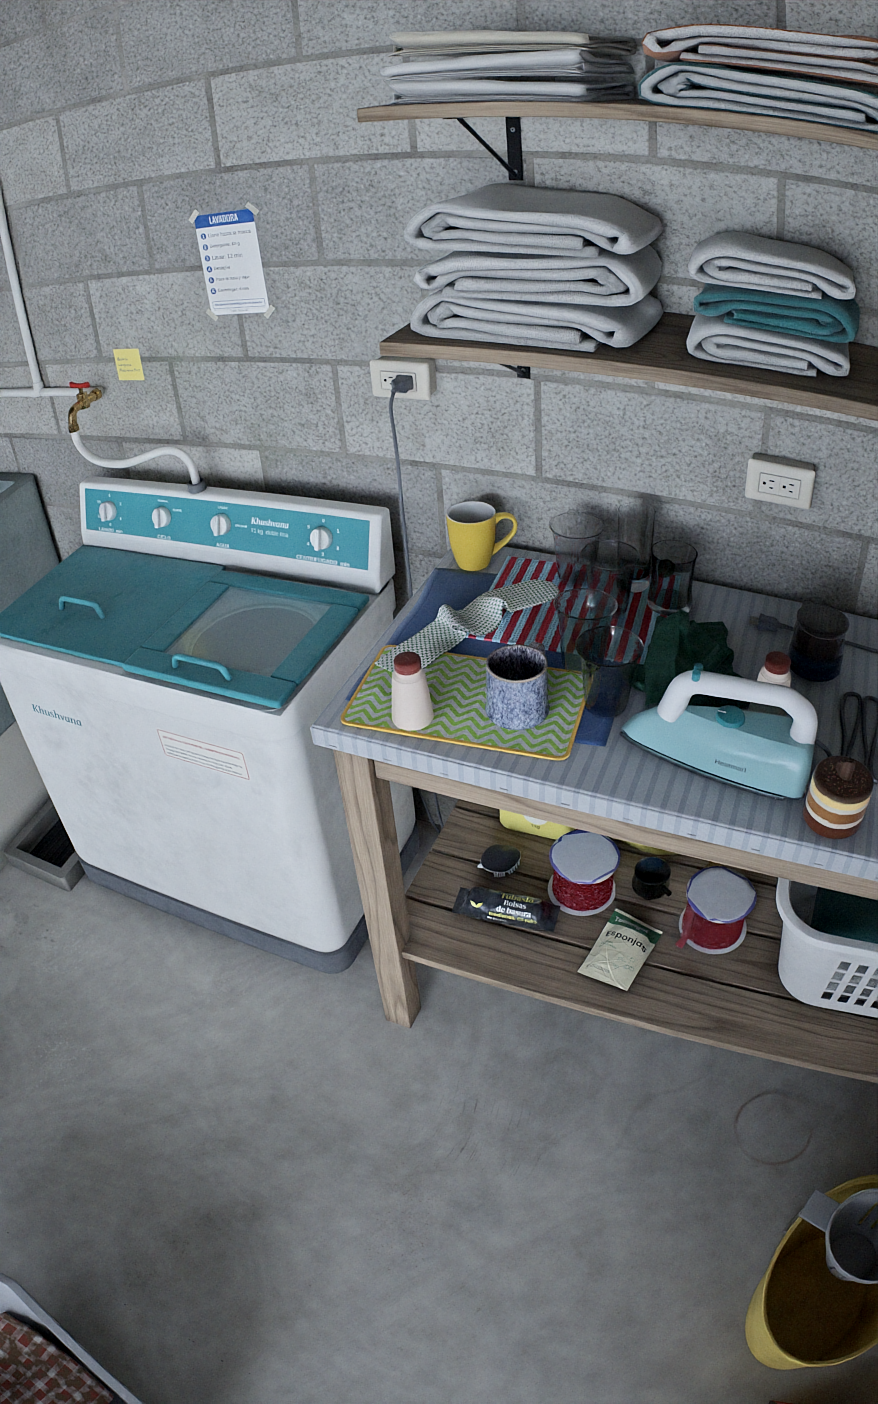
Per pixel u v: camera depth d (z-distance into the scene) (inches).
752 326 42.94
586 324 45.87
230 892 77.61
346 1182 65.26
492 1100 70.23
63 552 91.88
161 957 83.17
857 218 43.66
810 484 54.32
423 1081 72.05
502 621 60.80
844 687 53.56
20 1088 71.96
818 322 41.71
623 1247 59.20
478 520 66.20
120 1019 77.82
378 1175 65.63
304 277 61.37
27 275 70.18
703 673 46.72
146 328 69.48
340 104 51.35
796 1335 51.14
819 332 41.48
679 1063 71.11
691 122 35.10
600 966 66.05
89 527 78.92
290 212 58.19
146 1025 77.30
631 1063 71.65
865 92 30.90
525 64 36.62
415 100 41.21
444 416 64.65
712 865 70.08
